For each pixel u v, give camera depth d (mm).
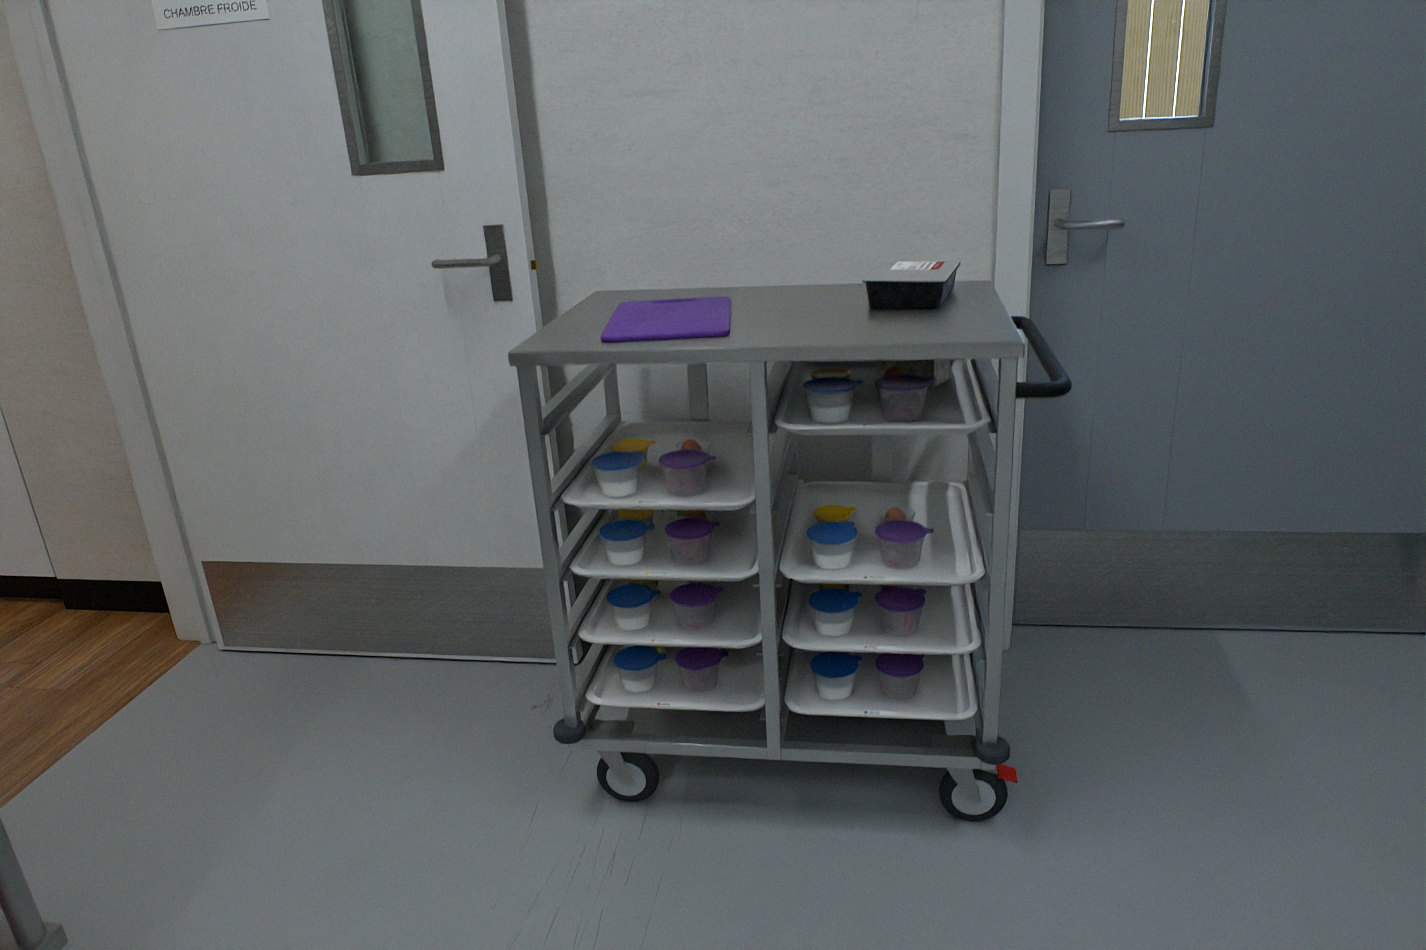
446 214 2069
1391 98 1943
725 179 2103
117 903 1755
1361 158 1991
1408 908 1578
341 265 2147
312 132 2049
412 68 2118
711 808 1917
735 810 1908
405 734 2204
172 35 2019
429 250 2104
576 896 1720
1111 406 2255
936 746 1802
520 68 2083
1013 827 1818
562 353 1559
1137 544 2364
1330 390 2166
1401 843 1713
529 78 2088
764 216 2118
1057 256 2150
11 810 2017
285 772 2095
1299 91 1965
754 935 1617
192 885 1790
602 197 2157
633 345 1561
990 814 1819
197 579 2586
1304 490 2256
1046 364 1598
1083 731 2075
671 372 2279
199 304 2235
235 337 2251
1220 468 2268
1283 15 1921
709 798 1945
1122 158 2062
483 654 2465
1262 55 1952
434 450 2278
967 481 2049
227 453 2369
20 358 2598
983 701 1697
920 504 1988
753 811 1902
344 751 2156
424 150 2179
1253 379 2184
